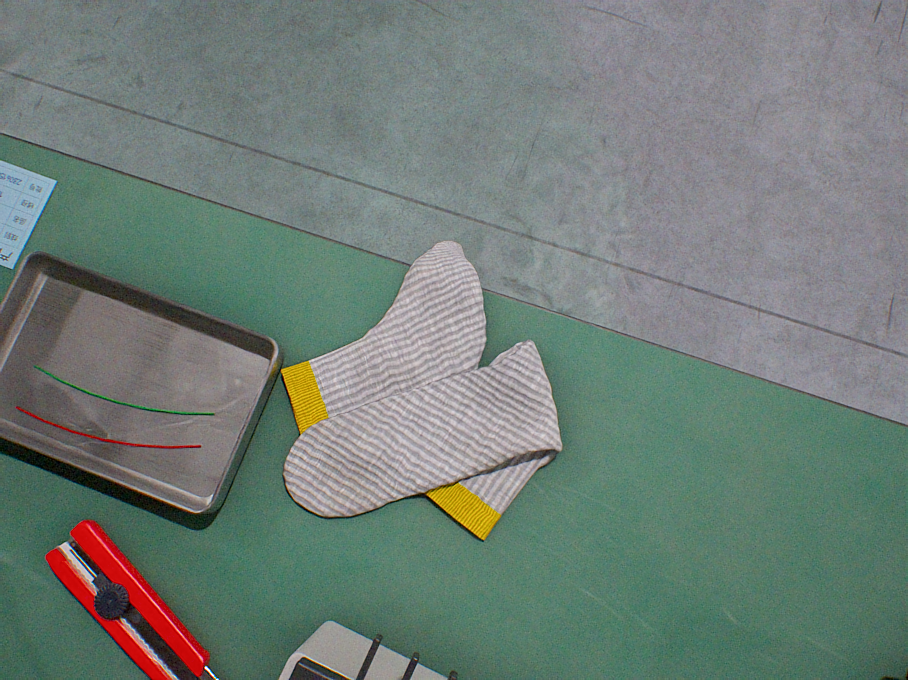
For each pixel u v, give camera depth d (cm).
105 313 54.0
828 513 51.0
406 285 53.9
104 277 52.4
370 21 153.2
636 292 141.4
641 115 148.3
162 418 52.5
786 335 139.4
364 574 50.7
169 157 148.1
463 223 144.6
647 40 151.4
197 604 50.5
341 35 152.7
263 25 153.4
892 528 50.7
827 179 145.1
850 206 144.0
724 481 51.5
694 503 51.2
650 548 50.7
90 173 56.5
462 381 51.8
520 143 147.5
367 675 41.3
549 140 147.6
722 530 50.8
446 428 51.5
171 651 49.3
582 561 50.6
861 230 143.0
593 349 53.4
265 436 52.6
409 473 50.8
